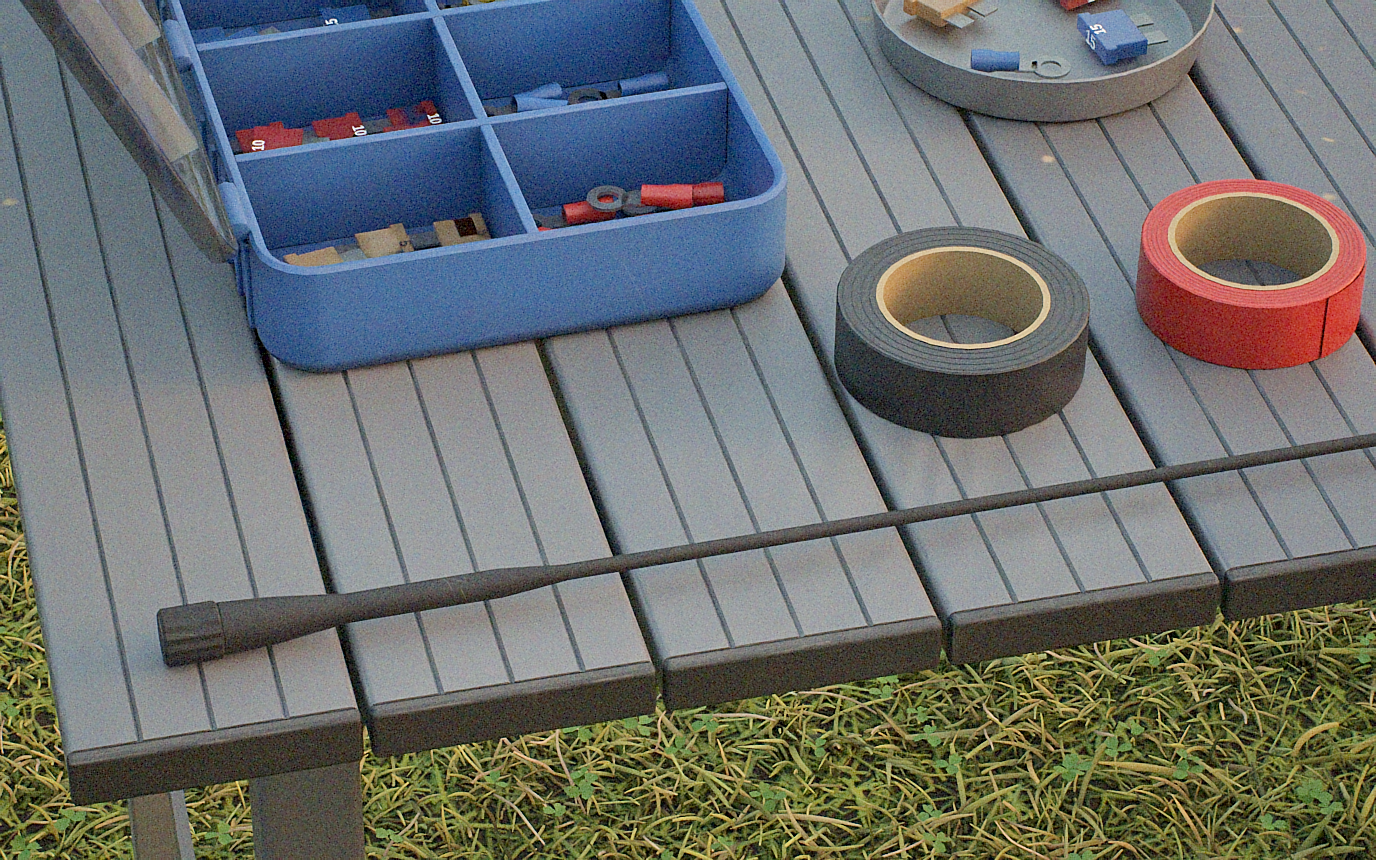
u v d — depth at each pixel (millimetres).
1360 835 1839
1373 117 1022
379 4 1053
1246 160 1013
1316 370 936
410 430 914
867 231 979
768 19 1058
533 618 861
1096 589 871
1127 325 949
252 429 914
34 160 1001
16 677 1919
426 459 905
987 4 1052
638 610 872
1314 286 930
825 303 955
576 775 1831
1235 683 1924
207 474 900
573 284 931
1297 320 927
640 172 981
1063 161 1005
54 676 846
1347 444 904
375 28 995
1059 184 996
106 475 900
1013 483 900
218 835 1832
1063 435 914
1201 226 961
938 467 904
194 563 875
